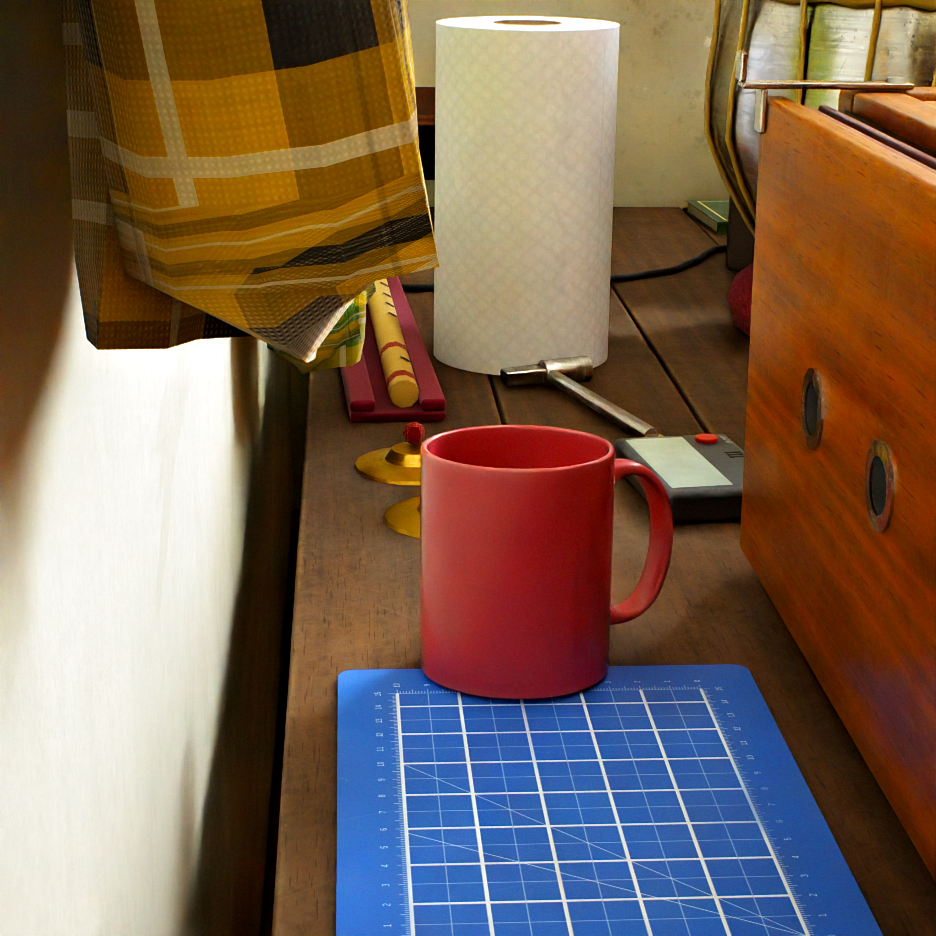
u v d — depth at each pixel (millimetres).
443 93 1240
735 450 1046
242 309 306
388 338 1254
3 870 320
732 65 1282
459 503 745
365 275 298
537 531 740
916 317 617
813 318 755
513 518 738
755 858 643
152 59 281
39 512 361
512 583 745
